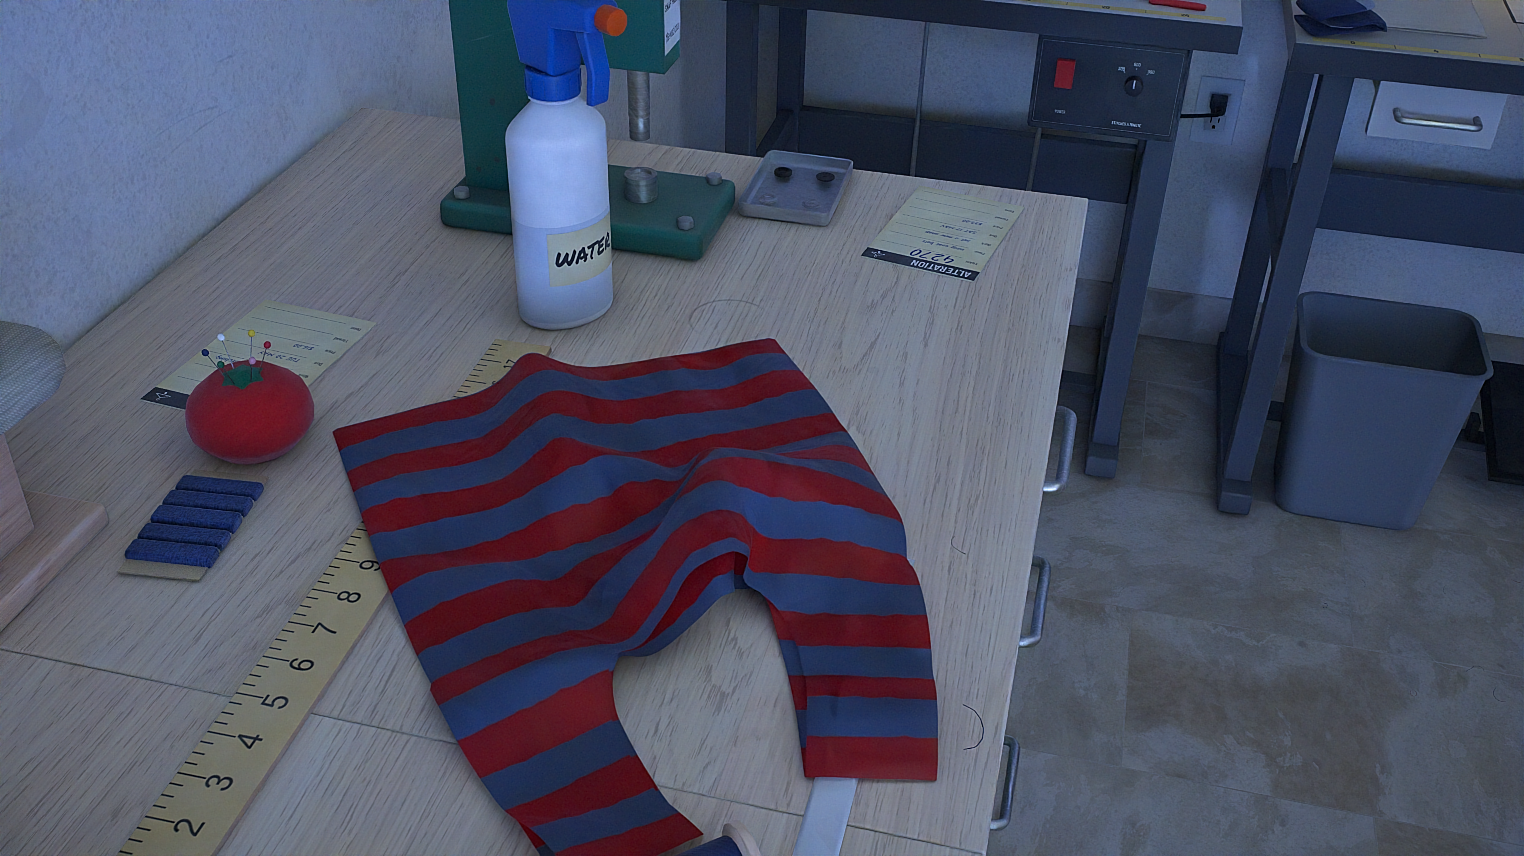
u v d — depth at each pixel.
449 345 0.967
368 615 0.747
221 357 0.947
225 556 0.789
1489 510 2.341
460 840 0.638
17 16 0.876
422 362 0.949
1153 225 2.164
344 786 0.661
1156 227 2.165
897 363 0.961
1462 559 2.240
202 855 0.624
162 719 0.692
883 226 1.119
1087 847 1.777
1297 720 1.957
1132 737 1.926
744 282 1.044
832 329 0.994
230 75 1.098
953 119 2.630
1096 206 2.654
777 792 0.664
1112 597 2.150
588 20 0.853
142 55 0.995
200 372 0.932
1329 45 1.861
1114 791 1.850
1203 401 2.579
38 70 0.900
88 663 0.721
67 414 0.893
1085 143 2.483
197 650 0.730
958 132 2.525
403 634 0.742
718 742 0.688
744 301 1.022
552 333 0.982
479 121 1.076
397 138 1.230
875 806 0.658
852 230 1.113
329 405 0.907
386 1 1.314
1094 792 1.848
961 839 0.644
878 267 1.066
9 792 0.654
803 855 0.635
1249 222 2.602
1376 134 1.922
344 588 0.764
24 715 0.692
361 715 0.697
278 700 0.698
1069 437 1.063
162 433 0.879
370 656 0.729
